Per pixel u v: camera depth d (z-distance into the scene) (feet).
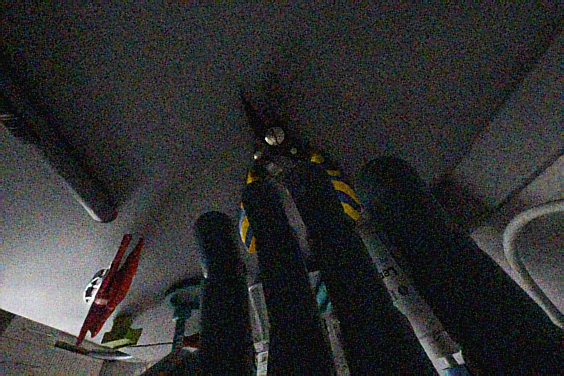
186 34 0.267
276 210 0.213
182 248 0.573
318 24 0.290
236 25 0.272
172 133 0.350
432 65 0.367
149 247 0.540
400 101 0.403
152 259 0.578
